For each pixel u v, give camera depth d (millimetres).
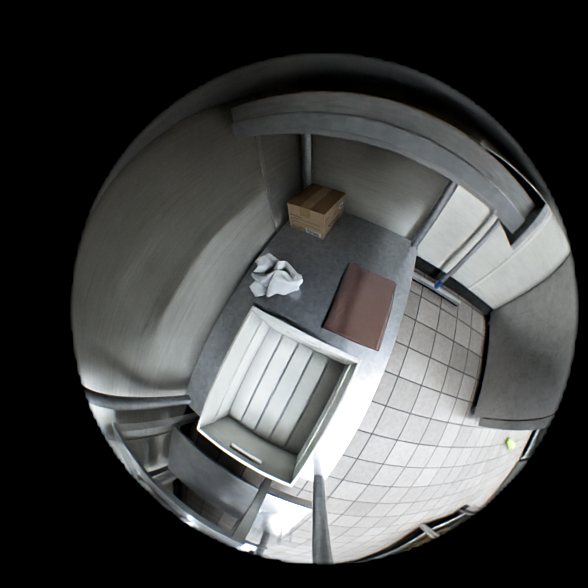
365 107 105
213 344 553
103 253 92
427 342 811
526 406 227
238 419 462
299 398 506
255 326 461
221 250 521
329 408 424
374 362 561
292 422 475
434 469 531
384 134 137
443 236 664
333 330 579
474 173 110
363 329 592
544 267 261
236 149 306
